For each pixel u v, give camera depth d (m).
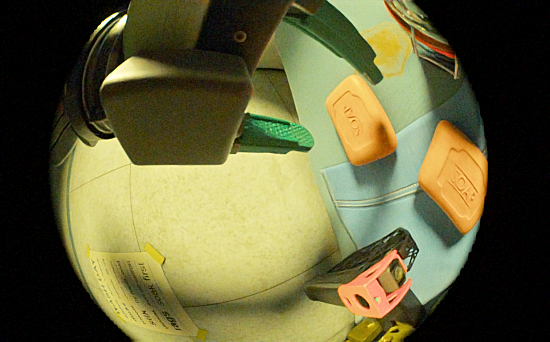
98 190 0.130
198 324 0.101
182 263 0.155
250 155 0.259
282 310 0.154
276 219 0.225
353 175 0.156
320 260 0.210
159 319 0.071
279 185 0.250
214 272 0.164
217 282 0.158
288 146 0.106
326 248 0.222
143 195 0.175
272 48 0.313
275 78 0.387
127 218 0.147
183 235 0.175
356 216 0.159
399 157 0.092
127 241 0.129
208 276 0.158
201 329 0.096
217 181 0.225
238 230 0.203
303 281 0.187
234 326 0.119
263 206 0.228
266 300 0.160
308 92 0.197
